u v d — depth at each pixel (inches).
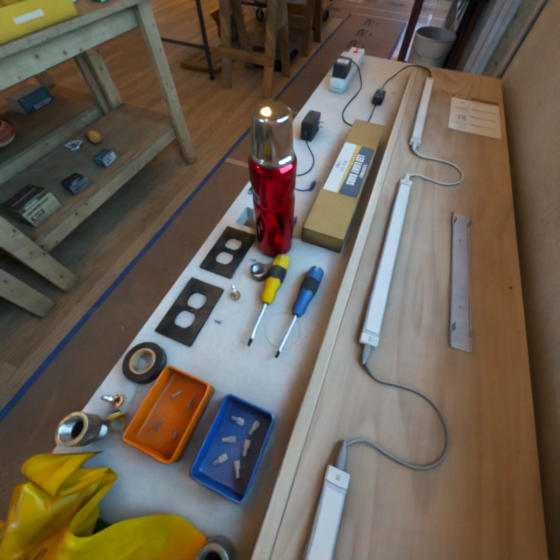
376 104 31.68
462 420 13.01
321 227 19.45
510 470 11.98
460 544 10.64
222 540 10.55
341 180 22.32
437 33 78.30
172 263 57.57
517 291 17.03
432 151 25.04
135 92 97.55
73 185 51.15
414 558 10.39
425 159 24.34
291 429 13.94
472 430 12.79
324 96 33.43
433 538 10.71
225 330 16.74
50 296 52.67
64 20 38.30
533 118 26.21
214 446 13.33
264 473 12.92
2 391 43.35
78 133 63.27
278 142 12.48
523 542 10.72
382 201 21.20
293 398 14.74
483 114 28.91
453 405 13.36
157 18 140.85
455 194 21.87
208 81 103.63
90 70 65.49
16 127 63.98
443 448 12.37
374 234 19.32
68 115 67.38
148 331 16.59
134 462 13.03
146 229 62.55
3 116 66.41
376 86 35.25
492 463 12.11
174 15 144.06
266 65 91.75
